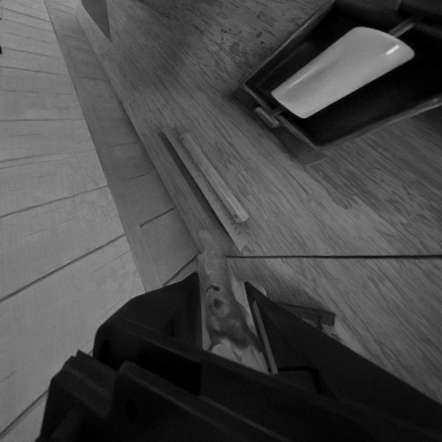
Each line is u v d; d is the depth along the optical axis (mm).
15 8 703
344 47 128
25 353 192
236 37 244
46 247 258
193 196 356
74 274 253
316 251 199
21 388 177
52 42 659
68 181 339
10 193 283
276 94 168
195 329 71
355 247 173
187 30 315
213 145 299
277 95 167
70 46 703
